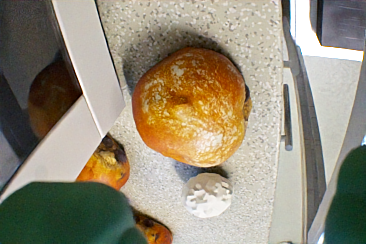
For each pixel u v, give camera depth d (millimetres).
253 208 325
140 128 216
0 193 123
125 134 303
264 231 352
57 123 169
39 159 153
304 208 426
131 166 336
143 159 321
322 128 1242
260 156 269
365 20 662
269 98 226
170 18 206
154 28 215
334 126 1212
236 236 378
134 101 217
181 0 194
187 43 216
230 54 212
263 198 308
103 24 224
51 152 163
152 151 308
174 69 192
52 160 164
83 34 187
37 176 151
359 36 702
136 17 212
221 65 193
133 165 334
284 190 1585
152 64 237
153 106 197
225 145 204
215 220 363
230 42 205
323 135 1264
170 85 192
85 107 196
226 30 200
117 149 309
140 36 223
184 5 196
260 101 231
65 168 176
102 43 211
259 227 349
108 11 215
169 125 193
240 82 200
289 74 1128
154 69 206
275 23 185
